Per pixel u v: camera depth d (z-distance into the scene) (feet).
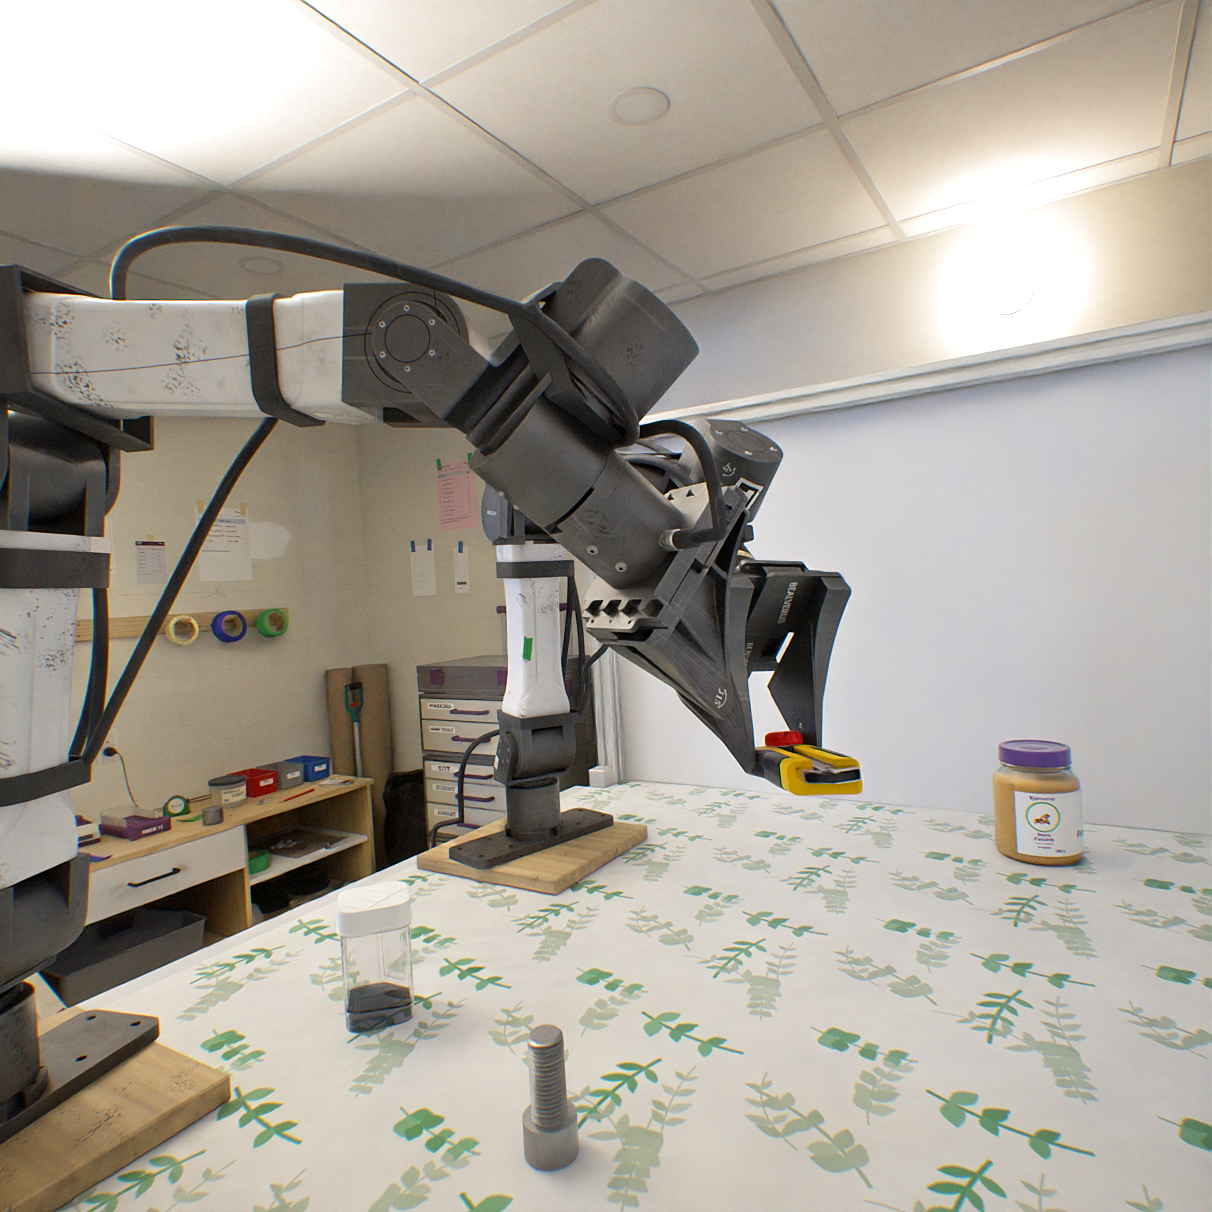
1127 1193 1.275
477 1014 1.909
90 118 5.101
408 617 11.472
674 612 1.386
